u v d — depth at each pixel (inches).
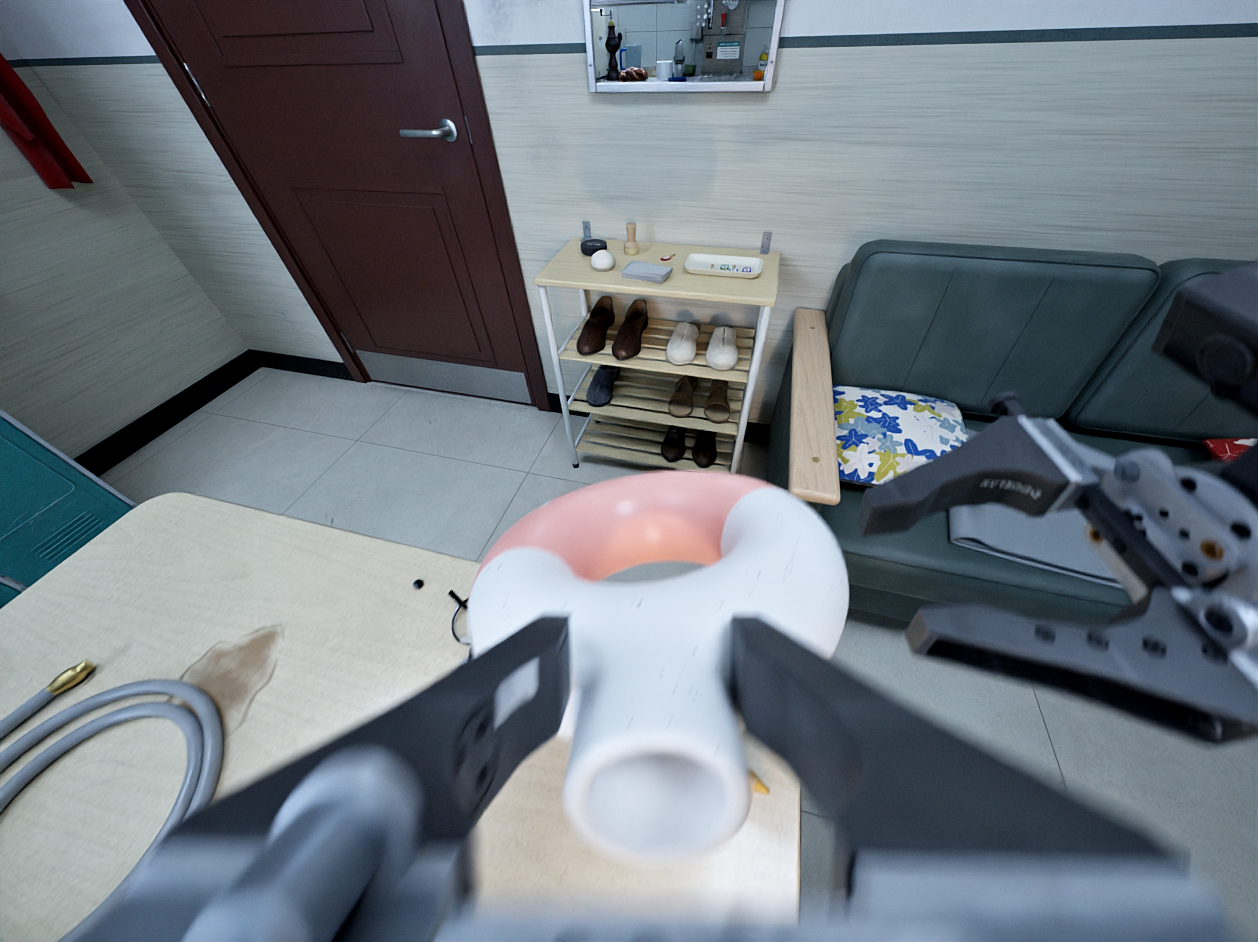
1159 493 6.28
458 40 41.62
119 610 20.47
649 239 50.85
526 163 48.42
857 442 38.79
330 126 51.09
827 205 43.91
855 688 3.59
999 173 38.84
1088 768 38.69
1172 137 34.65
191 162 59.34
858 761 2.85
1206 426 39.77
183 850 2.24
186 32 47.88
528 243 55.08
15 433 46.49
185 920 1.98
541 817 14.72
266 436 73.42
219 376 81.41
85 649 19.22
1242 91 32.14
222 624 19.83
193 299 75.99
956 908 1.98
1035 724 41.14
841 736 3.24
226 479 66.73
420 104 46.96
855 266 40.45
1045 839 2.21
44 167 56.71
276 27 45.12
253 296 74.95
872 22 34.43
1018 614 35.05
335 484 65.30
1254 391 5.51
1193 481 6.10
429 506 61.79
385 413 76.72
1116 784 37.85
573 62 41.04
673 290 41.83
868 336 42.71
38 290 59.33
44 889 13.86
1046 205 39.56
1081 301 36.66
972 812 2.38
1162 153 35.41
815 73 37.33
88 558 22.55
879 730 3.06
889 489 7.61
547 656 4.39
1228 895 33.04
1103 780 38.07
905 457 37.25
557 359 51.99
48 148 57.40
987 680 43.90
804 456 34.30
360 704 17.33
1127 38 31.78
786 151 41.66
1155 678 5.12
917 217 42.69
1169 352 6.47
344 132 51.16
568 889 13.49
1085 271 35.62
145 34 48.55
